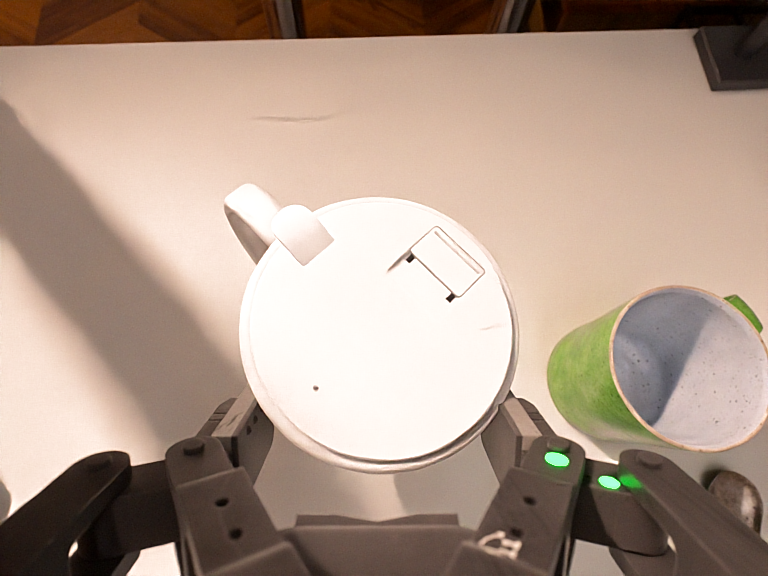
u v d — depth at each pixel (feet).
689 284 1.098
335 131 1.178
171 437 0.945
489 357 0.439
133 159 1.128
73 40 4.531
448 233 0.474
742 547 0.252
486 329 0.448
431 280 0.458
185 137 1.152
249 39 4.633
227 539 0.232
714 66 1.250
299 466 0.940
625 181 1.173
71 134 1.140
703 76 1.284
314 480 0.934
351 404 0.408
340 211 0.464
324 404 0.405
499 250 1.101
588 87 1.255
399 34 4.739
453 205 1.131
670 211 1.154
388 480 0.940
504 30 2.354
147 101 1.178
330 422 0.401
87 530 0.313
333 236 0.455
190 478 0.309
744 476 0.948
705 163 1.200
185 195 1.106
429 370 0.427
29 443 0.930
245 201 0.501
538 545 0.230
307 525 0.275
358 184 1.136
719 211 1.160
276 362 0.410
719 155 1.209
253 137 1.161
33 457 0.923
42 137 1.134
